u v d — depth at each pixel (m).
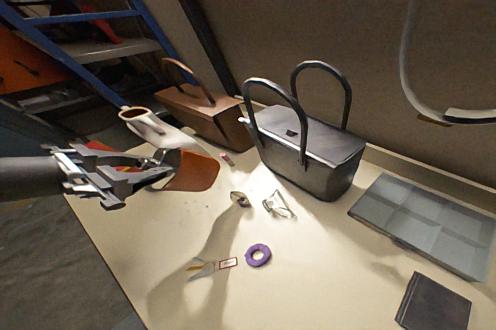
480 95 0.273
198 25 0.463
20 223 1.211
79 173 0.177
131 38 0.719
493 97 0.266
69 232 1.166
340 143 0.295
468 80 0.267
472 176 0.397
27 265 1.031
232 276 0.324
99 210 0.419
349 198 0.438
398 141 0.437
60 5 0.797
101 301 0.913
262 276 0.324
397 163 0.455
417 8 0.181
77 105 1.726
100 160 0.222
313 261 0.340
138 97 0.943
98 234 0.379
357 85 0.378
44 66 1.396
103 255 0.350
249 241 0.367
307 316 0.285
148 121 0.351
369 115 0.424
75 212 0.416
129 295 0.305
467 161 0.374
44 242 1.122
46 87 1.528
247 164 0.521
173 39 0.655
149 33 0.724
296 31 0.359
